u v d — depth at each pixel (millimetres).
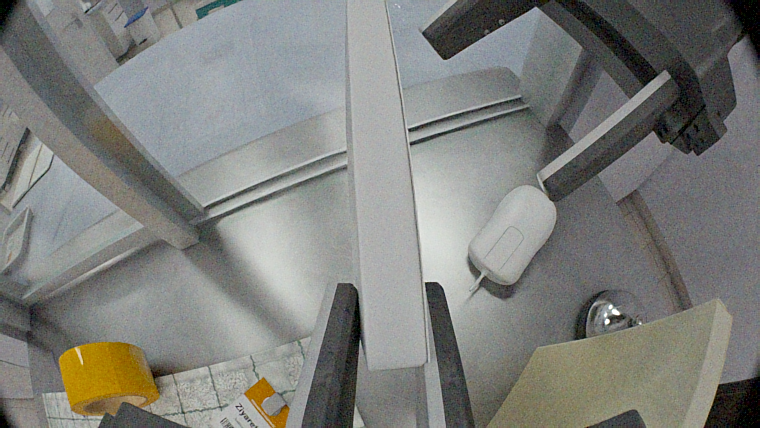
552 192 83
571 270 278
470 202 321
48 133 124
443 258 298
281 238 320
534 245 265
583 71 273
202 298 296
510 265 263
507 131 359
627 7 54
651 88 59
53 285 289
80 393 144
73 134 141
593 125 358
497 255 268
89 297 302
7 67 64
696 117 52
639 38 60
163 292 301
